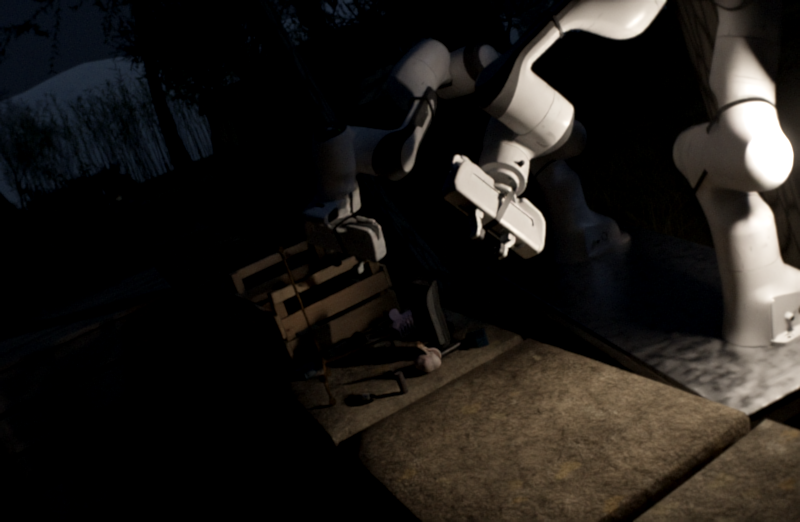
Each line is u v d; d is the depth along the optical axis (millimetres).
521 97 1143
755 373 1150
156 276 3010
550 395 1177
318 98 3930
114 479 2629
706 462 909
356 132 1481
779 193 1961
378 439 1229
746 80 1111
